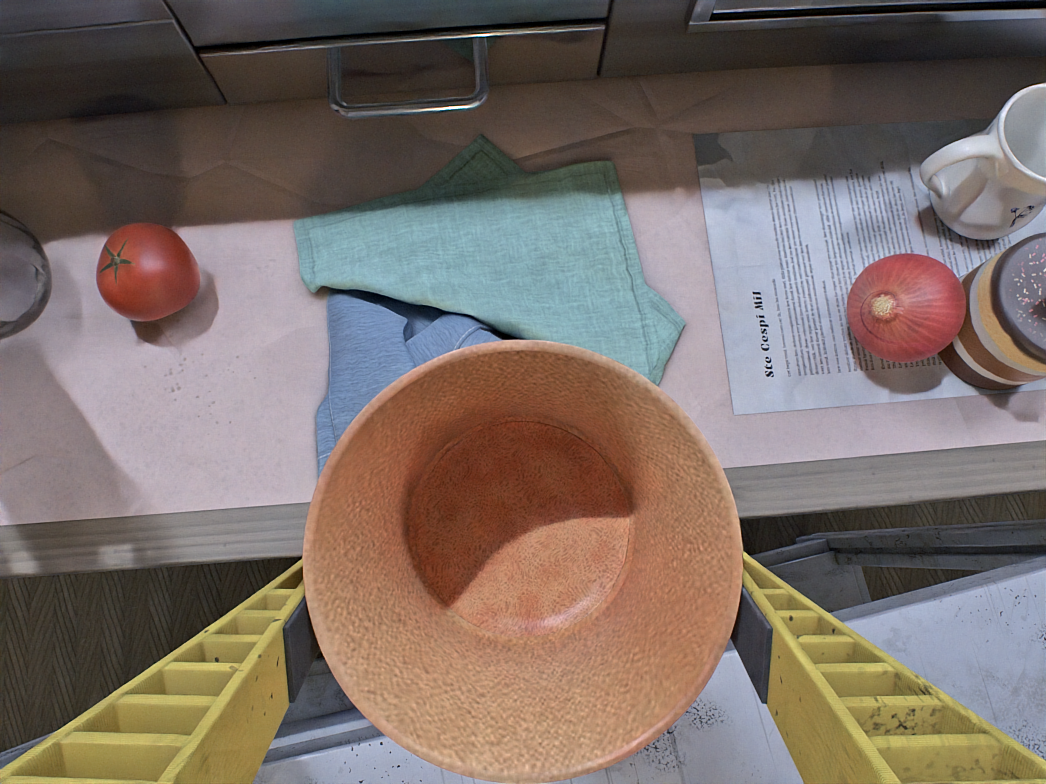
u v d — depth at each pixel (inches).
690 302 20.24
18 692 44.54
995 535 26.89
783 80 21.69
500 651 7.01
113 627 45.41
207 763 3.66
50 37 17.56
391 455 5.89
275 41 20.29
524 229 20.41
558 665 6.45
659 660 5.58
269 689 4.58
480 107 21.40
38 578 45.96
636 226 20.68
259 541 18.86
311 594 5.25
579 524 7.61
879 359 19.95
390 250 20.15
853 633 4.65
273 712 4.65
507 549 7.59
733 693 16.79
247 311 20.07
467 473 7.66
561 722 5.56
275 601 5.33
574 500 7.63
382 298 19.94
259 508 19.03
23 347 19.81
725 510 5.29
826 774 3.91
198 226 20.57
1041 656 17.00
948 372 19.90
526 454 7.67
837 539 40.21
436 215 20.52
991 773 3.56
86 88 19.57
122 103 20.37
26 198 20.71
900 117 21.49
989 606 17.23
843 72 21.78
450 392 5.72
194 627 45.47
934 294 17.28
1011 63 21.93
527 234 20.37
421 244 20.14
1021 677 16.90
